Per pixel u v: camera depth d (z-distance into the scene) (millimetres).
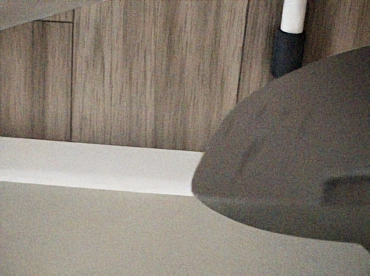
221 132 111
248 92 864
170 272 710
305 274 722
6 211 776
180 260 728
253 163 96
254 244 762
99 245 739
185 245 751
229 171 100
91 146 892
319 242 773
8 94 868
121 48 840
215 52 841
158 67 851
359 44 834
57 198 808
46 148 879
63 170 838
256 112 105
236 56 843
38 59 847
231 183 98
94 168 847
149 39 835
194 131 889
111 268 707
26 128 889
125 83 861
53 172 834
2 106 876
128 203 811
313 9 815
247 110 108
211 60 846
